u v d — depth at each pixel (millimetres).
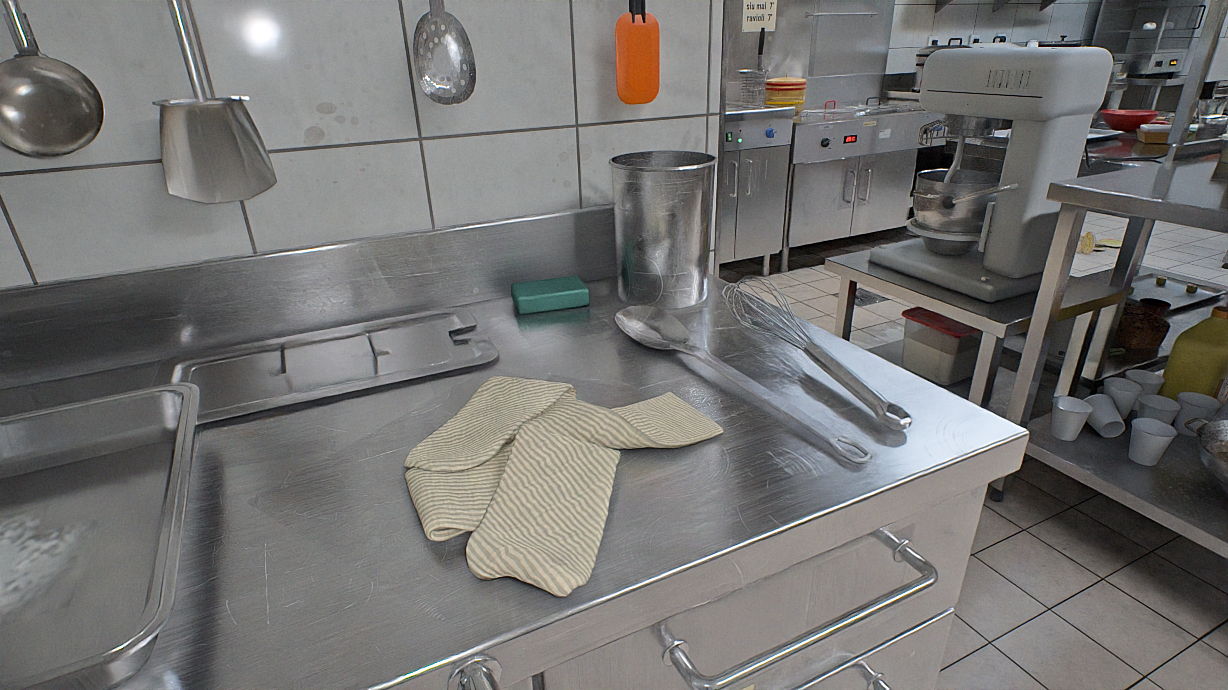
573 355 698
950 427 551
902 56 4340
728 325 759
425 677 353
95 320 674
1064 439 1732
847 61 4162
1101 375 2071
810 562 499
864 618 486
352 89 727
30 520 473
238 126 674
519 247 847
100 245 679
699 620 465
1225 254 3773
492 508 450
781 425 561
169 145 651
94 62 624
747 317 770
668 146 924
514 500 459
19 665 360
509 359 693
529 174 851
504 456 513
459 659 360
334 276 760
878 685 612
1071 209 1503
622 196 770
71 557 437
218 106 666
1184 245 3946
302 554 434
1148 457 1612
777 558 453
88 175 654
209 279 705
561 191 879
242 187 682
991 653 1407
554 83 822
